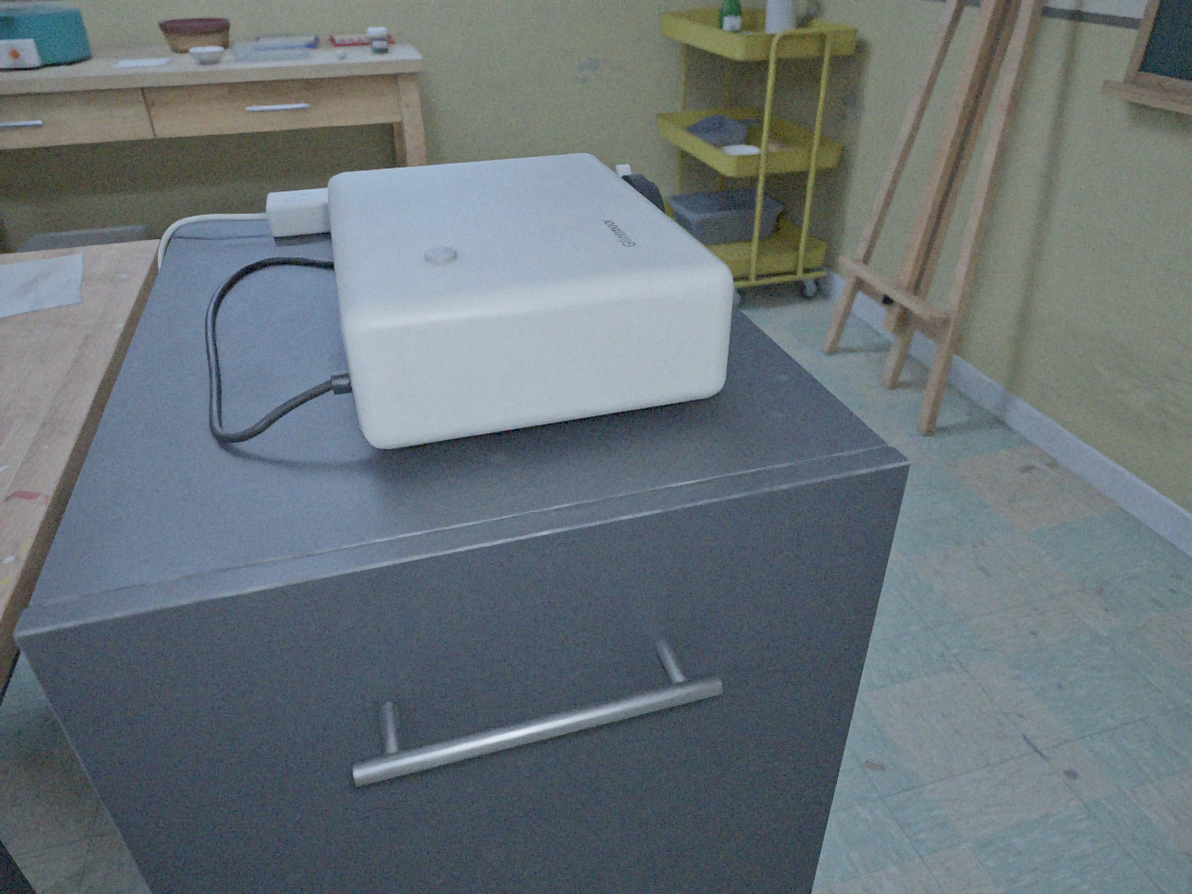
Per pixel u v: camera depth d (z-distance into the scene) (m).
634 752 0.545
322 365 0.588
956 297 2.137
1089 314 2.019
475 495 0.456
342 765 0.473
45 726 1.494
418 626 0.436
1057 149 2.029
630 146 3.374
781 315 2.973
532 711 0.496
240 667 0.416
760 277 3.281
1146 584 1.782
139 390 0.559
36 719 1.507
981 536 1.922
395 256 0.484
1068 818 1.327
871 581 0.525
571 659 0.483
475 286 0.444
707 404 0.537
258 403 0.543
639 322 0.467
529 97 3.164
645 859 0.616
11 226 2.888
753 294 3.137
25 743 1.463
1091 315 2.014
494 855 0.559
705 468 0.476
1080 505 2.018
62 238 2.717
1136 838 1.298
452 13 2.943
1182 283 1.777
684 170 3.493
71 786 1.391
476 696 0.476
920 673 1.580
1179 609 1.718
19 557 0.740
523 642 0.464
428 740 0.483
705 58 3.279
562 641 0.473
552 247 0.495
